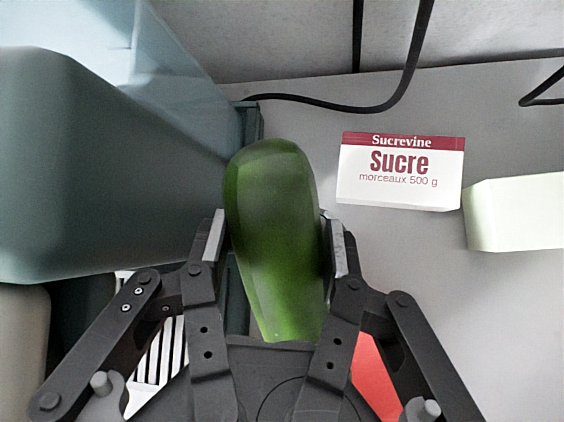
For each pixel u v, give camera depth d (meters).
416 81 0.380
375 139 0.335
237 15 0.312
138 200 0.161
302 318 0.171
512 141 0.359
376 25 0.326
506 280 0.353
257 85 0.412
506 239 0.293
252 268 0.165
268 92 0.409
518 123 0.359
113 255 0.148
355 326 0.123
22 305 0.138
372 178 0.334
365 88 0.389
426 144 0.327
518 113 0.360
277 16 0.313
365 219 0.381
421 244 0.369
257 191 0.148
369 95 0.388
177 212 0.200
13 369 0.135
